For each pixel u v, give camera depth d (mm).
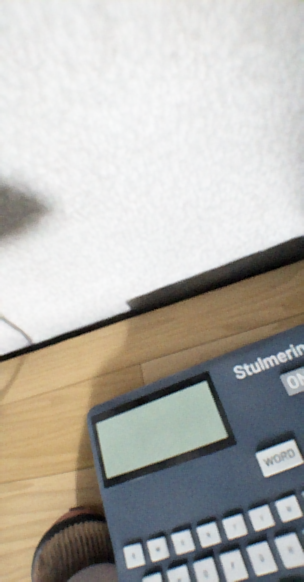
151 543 176
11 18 112
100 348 312
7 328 309
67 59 126
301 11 129
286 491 169
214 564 163
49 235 213
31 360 333
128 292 297
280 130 178
